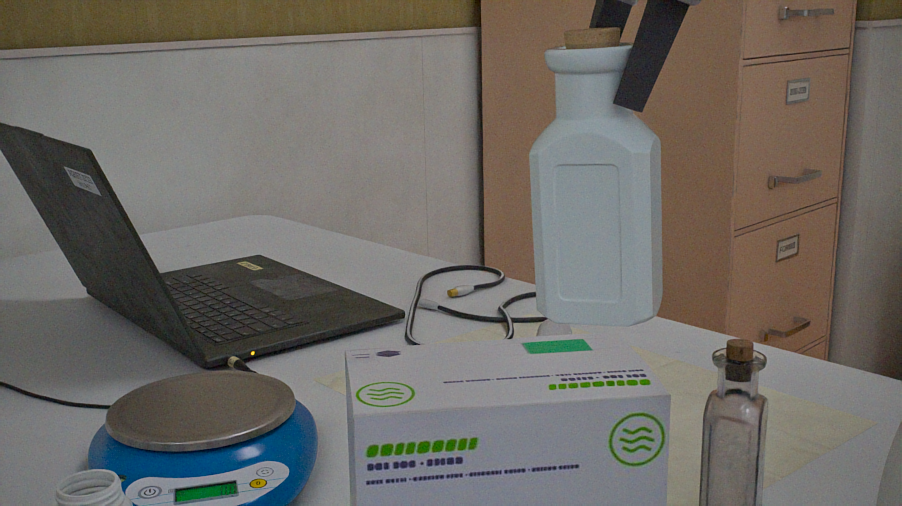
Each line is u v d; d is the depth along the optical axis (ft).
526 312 3.801
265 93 5.897
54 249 5.161
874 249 7.150
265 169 5.989
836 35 6.376
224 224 5.427
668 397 1.937
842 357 7.095
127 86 5.288
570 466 1.944
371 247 4.853
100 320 3.814
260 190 5.990
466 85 7.057
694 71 5.813
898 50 6.850
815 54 6.227
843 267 6.956
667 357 3.296
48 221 3.857
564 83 1.367
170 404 2.593
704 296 6.071
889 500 1.529
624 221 1.366
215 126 5.700
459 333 3.579
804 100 6.208
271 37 5.849
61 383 3.184
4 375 3.264
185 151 5.593
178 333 3.254
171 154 5.536
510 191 7.063
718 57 5.684
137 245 3.007
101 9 5.144
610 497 1.974
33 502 2.422
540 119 6.731
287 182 6.118
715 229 5.922
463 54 6.984
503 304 3.828
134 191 5.419
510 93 6.879
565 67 1.345
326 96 6.214
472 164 7.238
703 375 3.134
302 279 4.125
